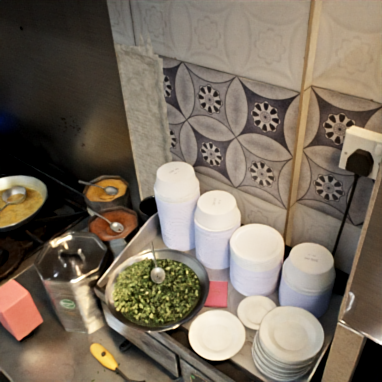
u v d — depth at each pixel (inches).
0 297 42.07
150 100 44.25
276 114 34.68
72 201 65.66
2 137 77.39
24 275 53.68
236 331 36.78
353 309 17.01
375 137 31.10
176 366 39.23
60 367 43.75
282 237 42.09
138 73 43.19
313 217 40.24
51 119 62.25
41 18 50.55
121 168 57.08
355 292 16.38
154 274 41.81
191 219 43.10
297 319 33.68
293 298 36.90
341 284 39.12
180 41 36.99
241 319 37.65
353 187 33.50
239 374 34.88
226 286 40.71
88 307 44.30
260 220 42.81
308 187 38.69
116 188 53.38
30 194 65.90
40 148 69.88
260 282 38.64
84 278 41.84
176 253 43.84
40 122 65.02
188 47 36.78
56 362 44.20
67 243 45.83
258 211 42.29
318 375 35.17
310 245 37.26
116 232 49.09
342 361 19.04
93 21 44.95
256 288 39.28
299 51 30.49
